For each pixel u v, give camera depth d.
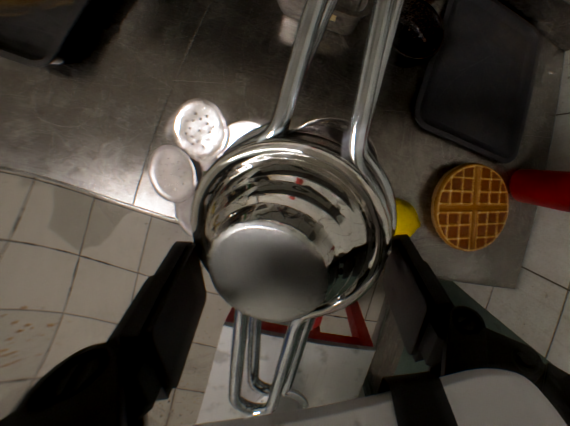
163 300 0.060
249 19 0.399
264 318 0.070
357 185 0.082
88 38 0.323
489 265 0.527
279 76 0.413
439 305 0.075
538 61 0.582
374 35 0.076
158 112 0.358
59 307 0.907
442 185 0.455
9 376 0.861
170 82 0.363
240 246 0.065
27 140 0.298
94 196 0.971
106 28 0.331
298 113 0.421
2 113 0.290
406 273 0.092
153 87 0.356
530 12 0.530
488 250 0.527
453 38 0.508
